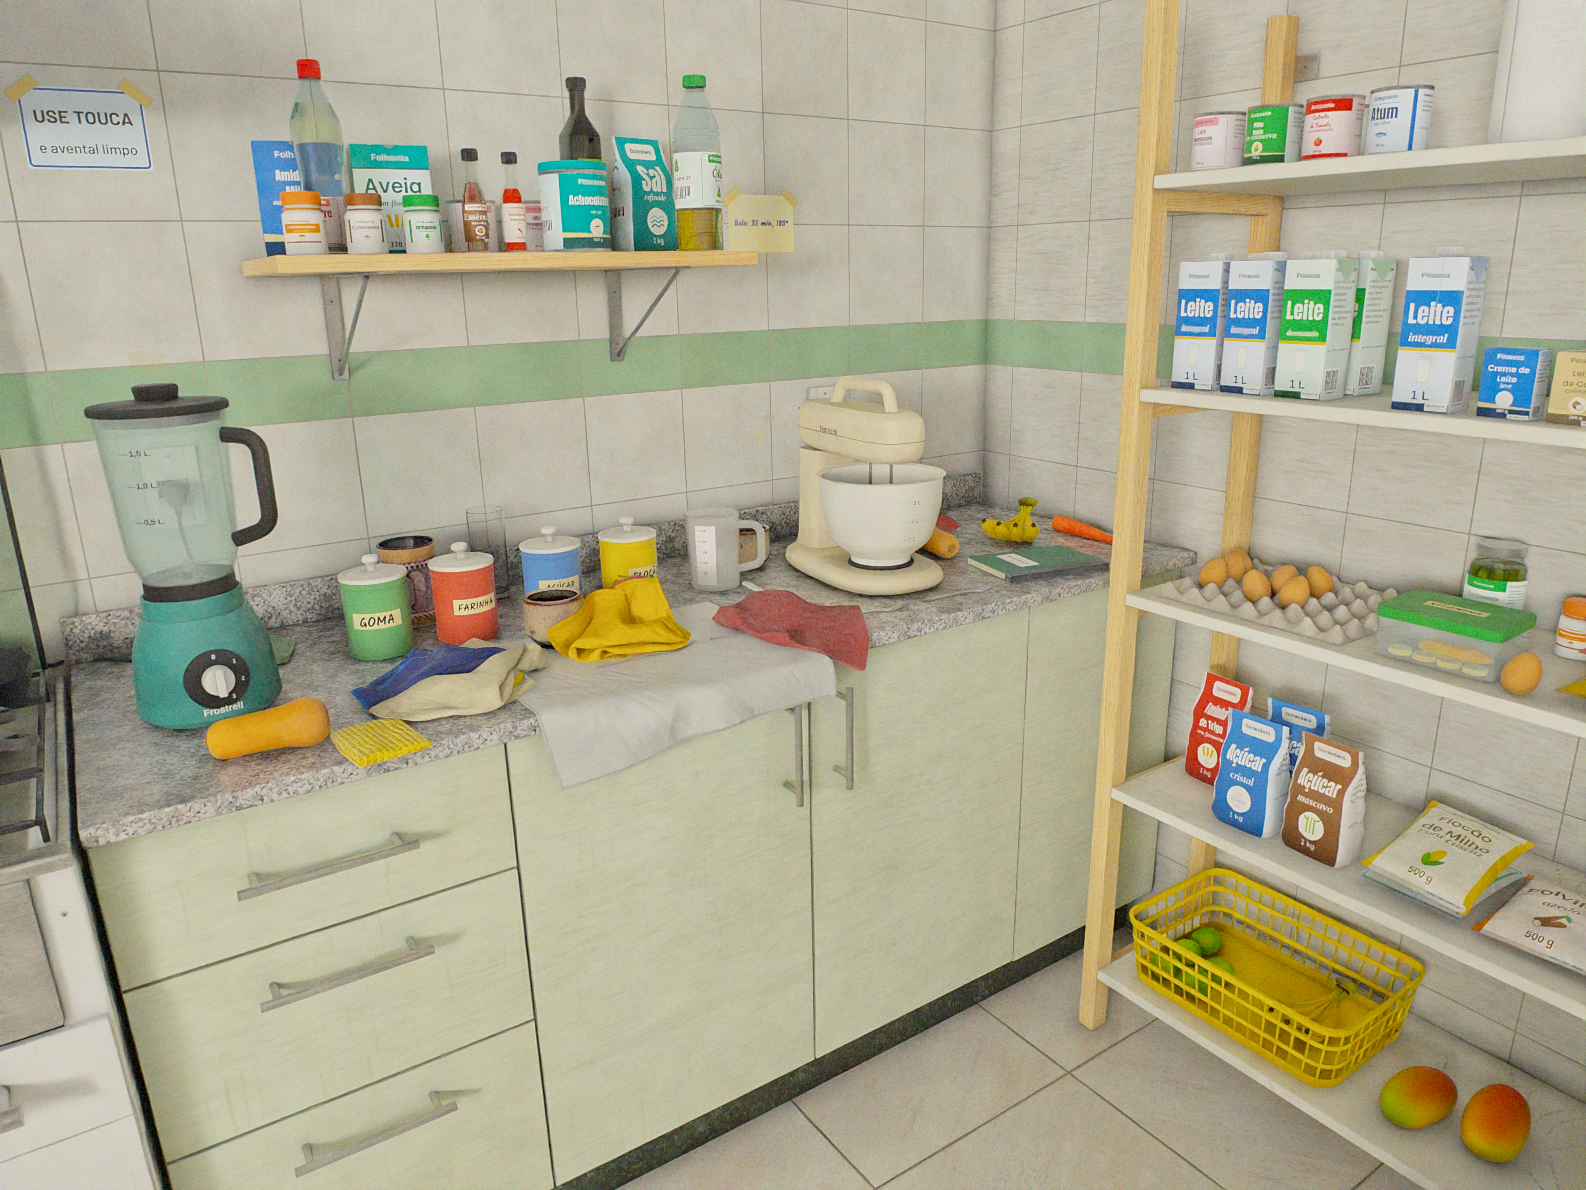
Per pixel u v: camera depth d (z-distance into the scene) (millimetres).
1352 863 1627
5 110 1370
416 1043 1373
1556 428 1217
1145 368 1687
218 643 1288
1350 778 1588
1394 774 1812
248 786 1154
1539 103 1191
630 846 1493
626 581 1621
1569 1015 1638
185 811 1119
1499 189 1523
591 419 1936
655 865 1525
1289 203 1788
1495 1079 1692
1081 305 2192
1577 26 1158
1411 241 1637
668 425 2027
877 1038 1975
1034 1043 2009
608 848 1473
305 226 1363
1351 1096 1668
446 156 1694
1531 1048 1695
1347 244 1720
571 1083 1528
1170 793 1862
